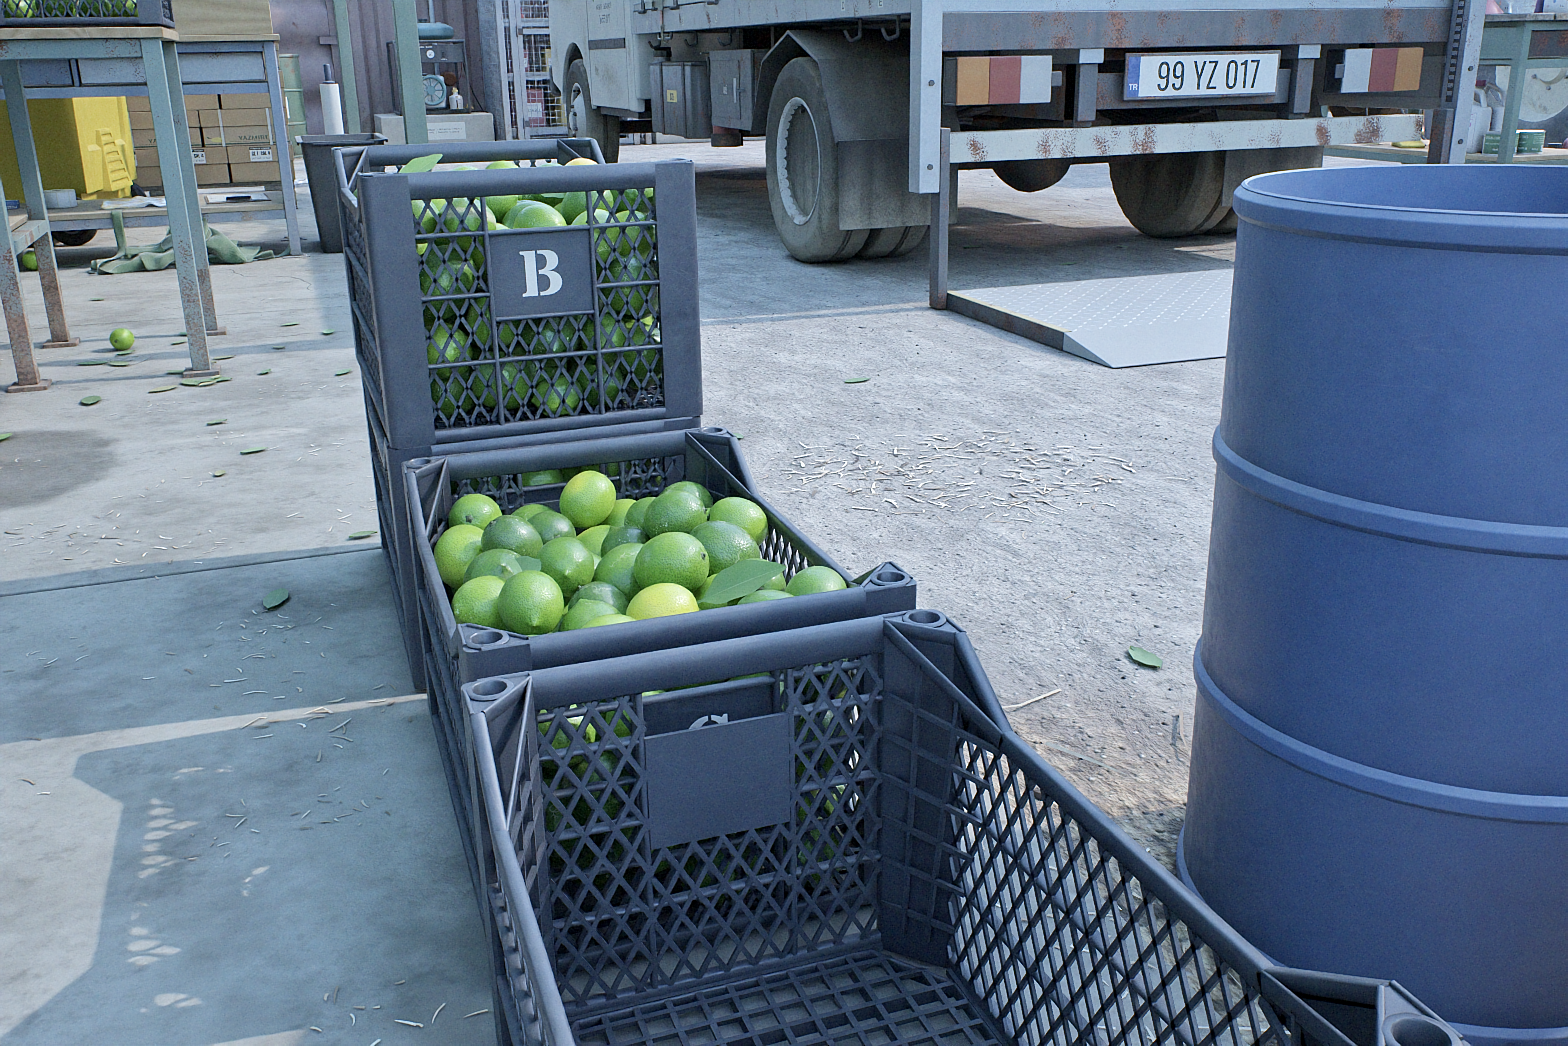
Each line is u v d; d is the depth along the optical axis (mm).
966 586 1879
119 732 1517
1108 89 3996
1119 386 2969
